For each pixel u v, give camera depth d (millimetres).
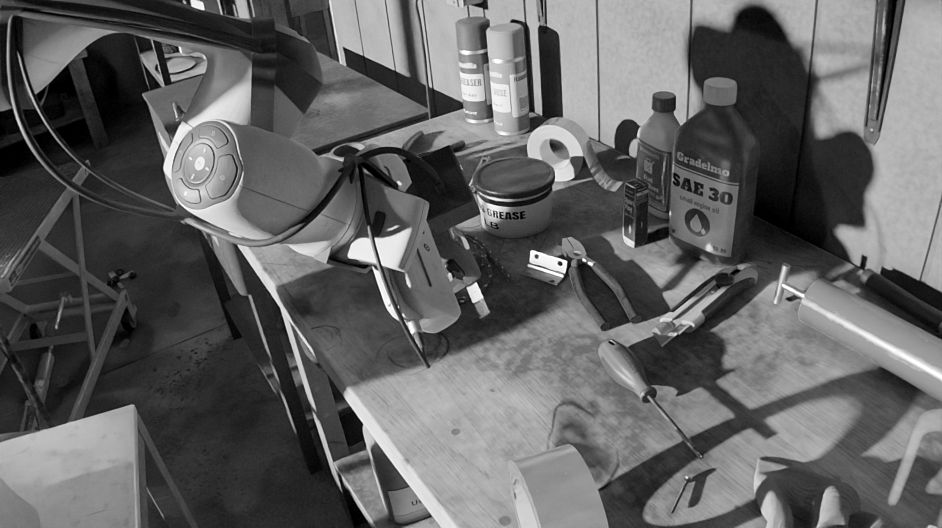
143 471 982
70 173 2094
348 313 895
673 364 758
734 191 834
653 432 680
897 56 721
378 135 1492
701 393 717
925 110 715
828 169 863
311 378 1413
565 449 547
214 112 583
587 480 513
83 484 912
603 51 1159
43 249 1890
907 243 795
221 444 1943
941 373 632
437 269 699
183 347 2337
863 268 866
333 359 822
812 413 673
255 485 1807
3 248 1717
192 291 2624
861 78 773
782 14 836
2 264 1644
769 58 880
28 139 486
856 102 792
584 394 735
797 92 862
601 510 502
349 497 1616
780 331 782
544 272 927
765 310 817
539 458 541
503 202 976
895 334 676
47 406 2126
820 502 559
